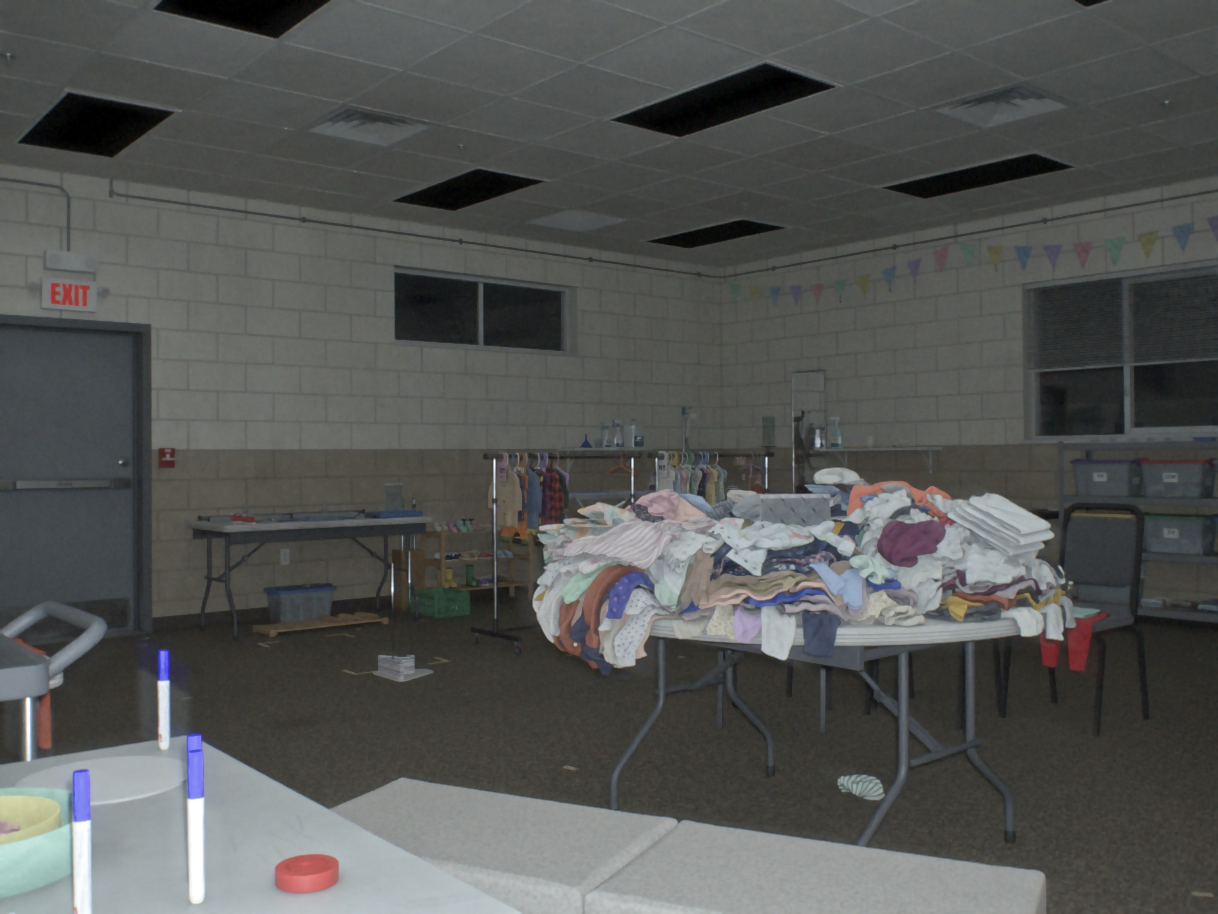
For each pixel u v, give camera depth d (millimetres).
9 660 1871
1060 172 7255
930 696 5259
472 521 8727
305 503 8082
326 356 8206
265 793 1355
